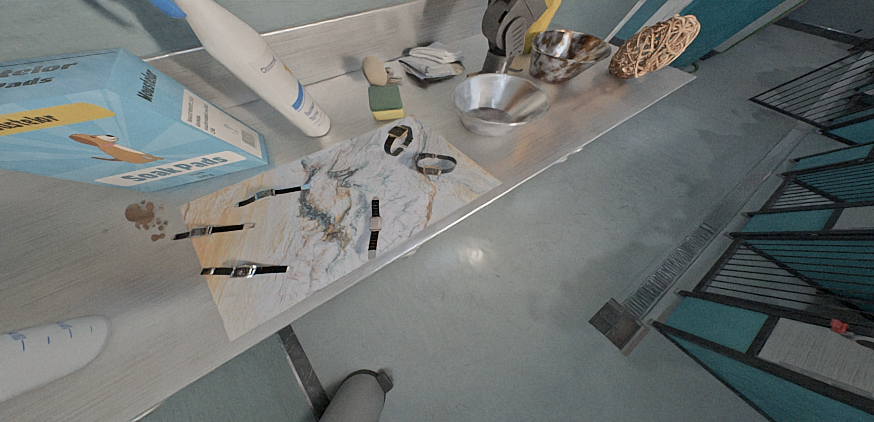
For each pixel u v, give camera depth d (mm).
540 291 969
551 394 787
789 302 964
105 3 204
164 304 196
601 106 359
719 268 969
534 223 1144
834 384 502
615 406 773
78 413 158
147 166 216
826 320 611
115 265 213
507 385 798
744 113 1663
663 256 1063
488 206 1193
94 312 192
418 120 328
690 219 1173
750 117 1639
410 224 239
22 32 195
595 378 813
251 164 270
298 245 224
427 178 272
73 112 147
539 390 792
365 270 215
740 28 1353
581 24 721
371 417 636
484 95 328
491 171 283
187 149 212
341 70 384
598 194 1247
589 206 1204
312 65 349
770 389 643
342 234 231
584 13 671
